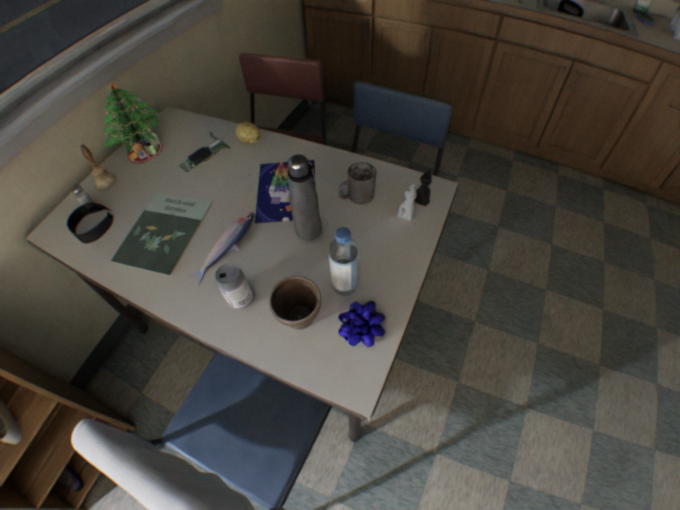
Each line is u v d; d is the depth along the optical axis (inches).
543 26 64.81
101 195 44.02
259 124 84.47
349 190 41.27
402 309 34.32
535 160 90.26
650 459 48.86
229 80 69.21
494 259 72.58
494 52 73.19
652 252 72.85
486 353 61.21
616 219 78.52
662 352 59.43
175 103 58.61
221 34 62.31
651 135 70.34
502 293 68.01
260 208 41.92
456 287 68.99
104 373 59.22
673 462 48.10
